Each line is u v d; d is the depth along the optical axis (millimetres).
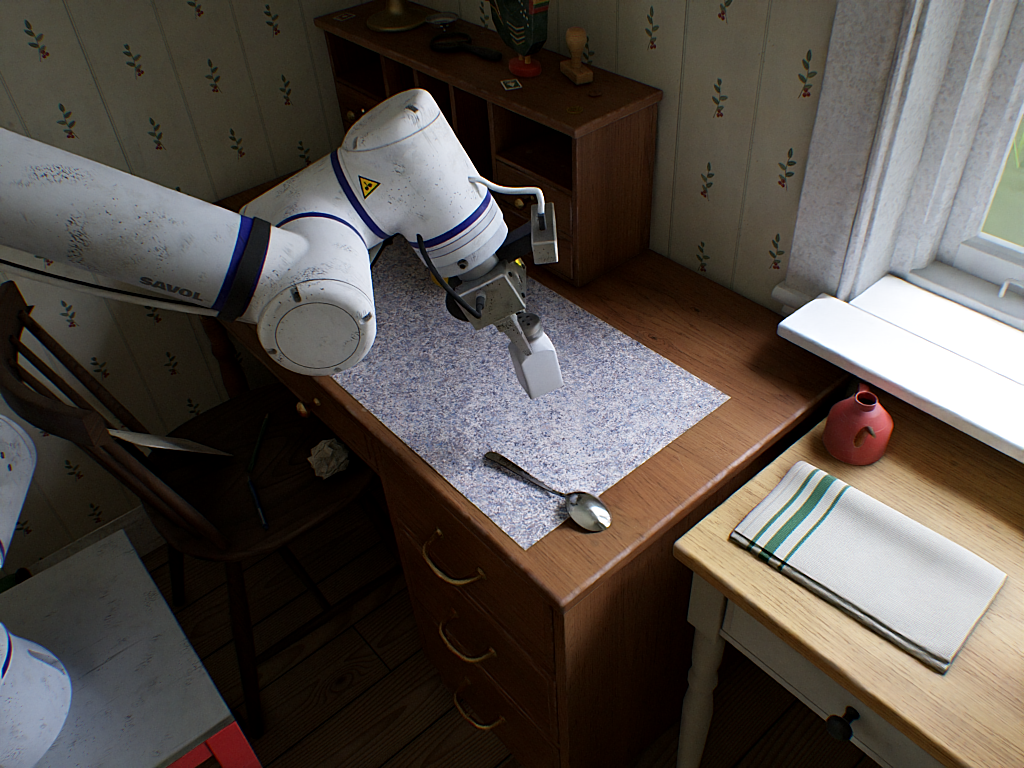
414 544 1268
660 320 1270
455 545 1118
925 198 1114
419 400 1160
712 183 1273
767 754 1519
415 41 1441
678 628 1237
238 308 711
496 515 999
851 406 1026
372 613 1783
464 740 1565
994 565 925
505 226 887
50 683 990
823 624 881
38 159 630
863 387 1066
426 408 1147
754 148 1183
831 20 1007
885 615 874
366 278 751
